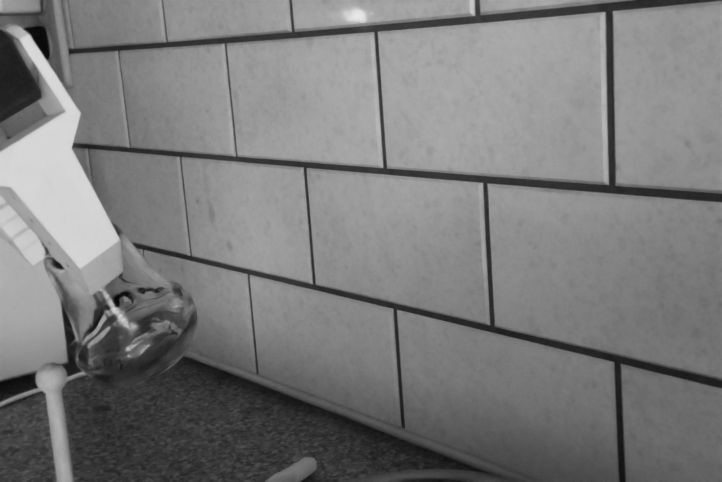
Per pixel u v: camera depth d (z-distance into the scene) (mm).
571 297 487
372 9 560
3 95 332
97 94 840
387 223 583
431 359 574
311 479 558
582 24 455
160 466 592
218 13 680
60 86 345
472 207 527
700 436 446
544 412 514
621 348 470
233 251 720
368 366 621
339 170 612
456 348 556
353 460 579
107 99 828
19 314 754
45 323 767
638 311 458
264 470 575
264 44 645
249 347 726
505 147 502
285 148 648
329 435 617
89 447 630
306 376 676
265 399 688
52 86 343
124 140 818
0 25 968
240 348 736
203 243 751
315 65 608
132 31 775
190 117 733
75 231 348
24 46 338
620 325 468
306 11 606
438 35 524
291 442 611
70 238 347
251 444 613
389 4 549
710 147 417
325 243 633
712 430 441
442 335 563
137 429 652
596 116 457
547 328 502
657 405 460
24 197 338
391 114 563
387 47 556
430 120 540
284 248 669
